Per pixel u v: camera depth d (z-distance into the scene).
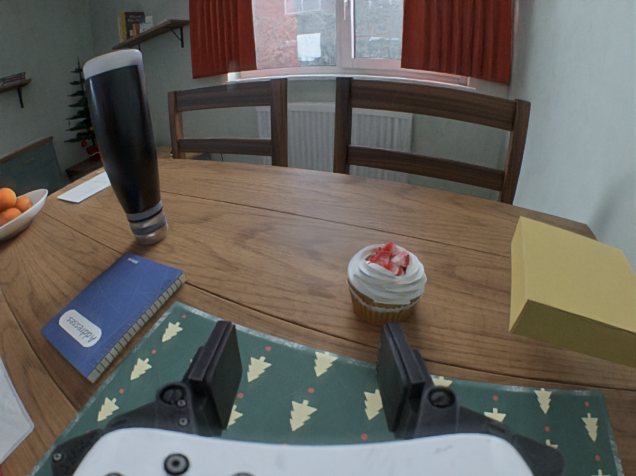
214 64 1.468
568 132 0.488
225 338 0.106
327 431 0.159
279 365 0.204
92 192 0.520
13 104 1.346
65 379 0.167
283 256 0.319
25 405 0.136
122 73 0.223
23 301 0.237
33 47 1.321
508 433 0.063
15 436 0.111
